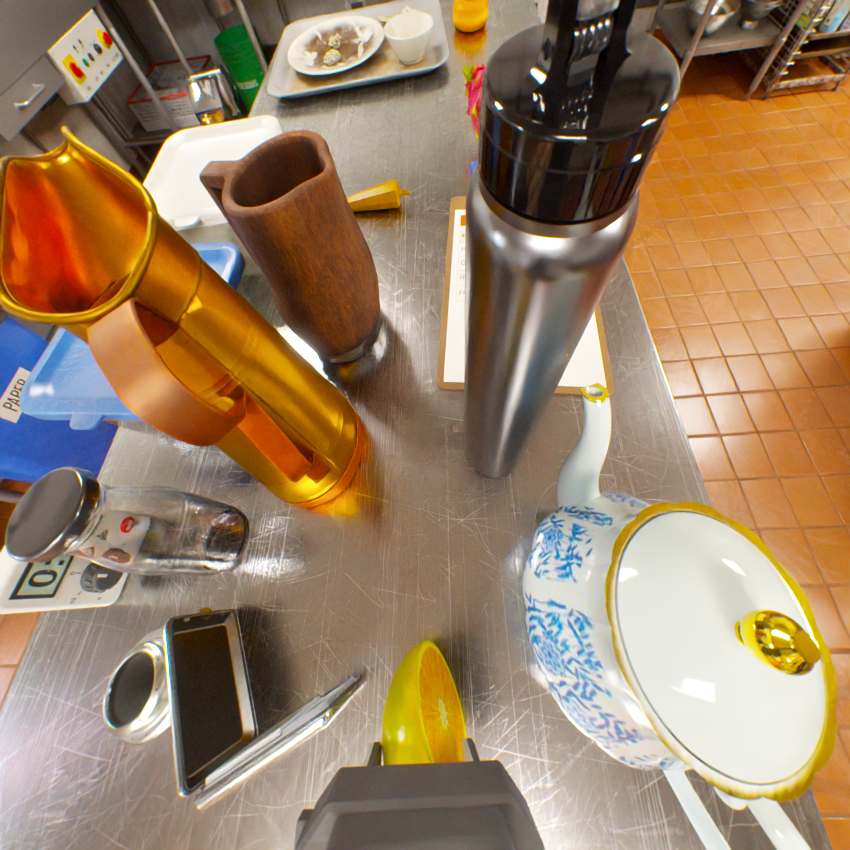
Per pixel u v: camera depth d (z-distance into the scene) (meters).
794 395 1.244
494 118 0.086
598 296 0.121
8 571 0.228
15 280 0.122
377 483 0.323
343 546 0.302
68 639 0.291
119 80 2.096
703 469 1.167
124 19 2.073
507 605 0.271
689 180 1.786
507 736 0.237
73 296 0.148
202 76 1.610
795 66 2.133
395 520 0.307
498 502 0.305
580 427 0.327
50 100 1.510
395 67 0.677
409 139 0.568
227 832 0.230
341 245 0.276
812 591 0.993
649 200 1.754
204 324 0.157
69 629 0.295
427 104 0.610
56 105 1.748
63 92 1.444
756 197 1.687
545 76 0.083
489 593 0.275
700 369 1.325
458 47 0.694
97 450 1.265
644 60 0.085
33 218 0.139
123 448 0.367
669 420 0.321
